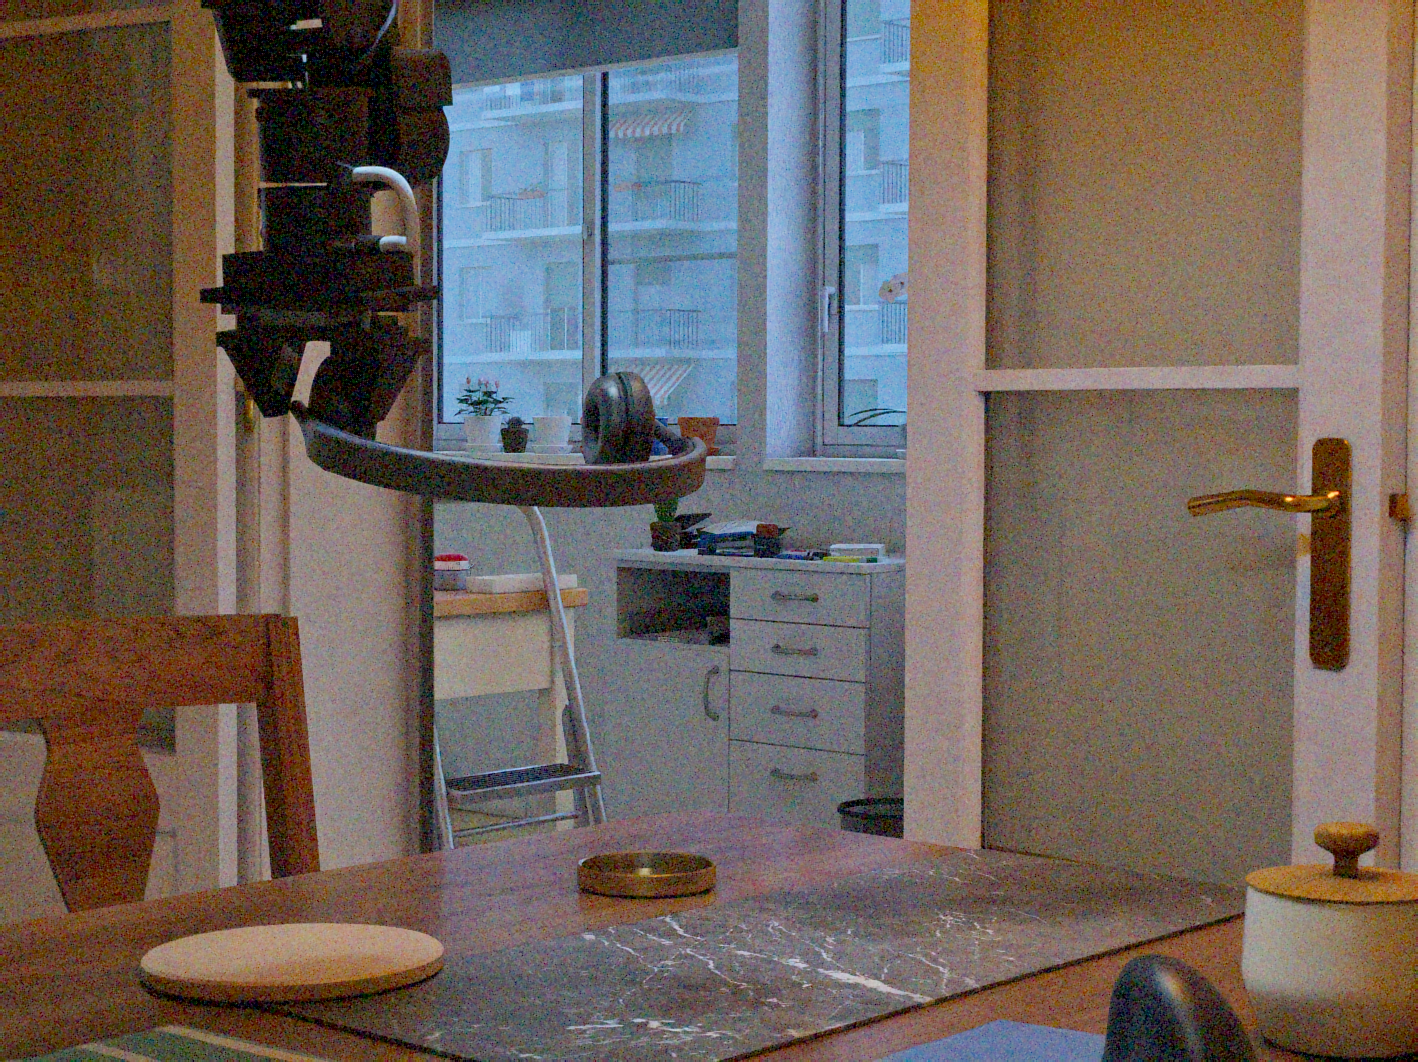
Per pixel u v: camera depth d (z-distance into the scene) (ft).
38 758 12.186
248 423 11.658
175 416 11.659
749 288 20.268
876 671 17.915
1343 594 7.383
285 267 4.177
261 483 11.731
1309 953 4.230
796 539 20.011
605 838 6.476
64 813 6.955
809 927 5.301
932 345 8.707
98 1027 4.448
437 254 23.719
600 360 22.388
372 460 4.002
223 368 11.557
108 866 7.033
